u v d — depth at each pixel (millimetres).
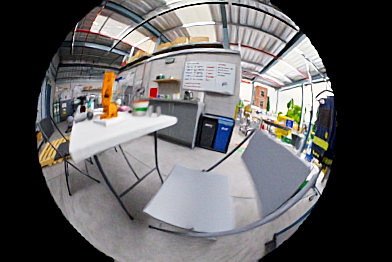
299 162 69
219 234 100
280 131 2468
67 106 1366
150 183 769
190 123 1546
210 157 1440
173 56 1921
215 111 1881
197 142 1770
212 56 1580
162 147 1587
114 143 214
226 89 1666
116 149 1186
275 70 2291
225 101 1747
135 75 2582
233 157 1465
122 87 1754
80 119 225
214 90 1772
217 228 158
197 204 283
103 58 2618
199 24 1386
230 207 250
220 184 403
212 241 216
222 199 303
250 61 2844
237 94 1607
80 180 327
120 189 561
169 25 1585
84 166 534
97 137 164
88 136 151
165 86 2212
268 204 98
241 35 1446
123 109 640
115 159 954
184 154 1460
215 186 390
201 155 1483
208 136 1676
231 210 233
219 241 203
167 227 344
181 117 1588
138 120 410
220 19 1043
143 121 403
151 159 1186
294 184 56
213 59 1595
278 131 2565
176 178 433
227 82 1619
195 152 1565
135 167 944
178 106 1564
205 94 1880
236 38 1727
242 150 1763
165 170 1021
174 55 1904
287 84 2419
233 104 1692
